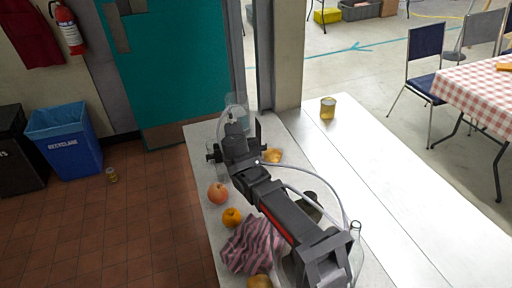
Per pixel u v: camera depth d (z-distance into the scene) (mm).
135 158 2896
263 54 1561
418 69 3943
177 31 2422
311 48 4593
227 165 766
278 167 1397
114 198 2536
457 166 2638
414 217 1168
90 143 2578
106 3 2161
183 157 2875
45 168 2720
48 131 2372
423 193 1252
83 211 2449
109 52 2581
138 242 2212
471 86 2185
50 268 2099
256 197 667
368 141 1508
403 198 1237
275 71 1582
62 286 2001
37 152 2630
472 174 2563
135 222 2344
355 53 4387
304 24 1486
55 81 2582
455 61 4055
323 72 4013
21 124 2458
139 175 2723
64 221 2385
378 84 3714
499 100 2040
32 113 2531
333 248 528
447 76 2305
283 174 1363
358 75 3905
